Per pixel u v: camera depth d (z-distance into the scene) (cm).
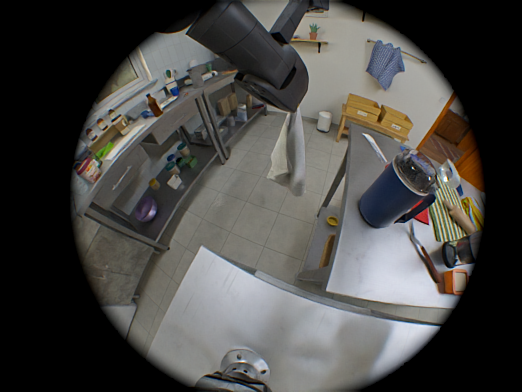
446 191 34.0
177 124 82.8
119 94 63.0
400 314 73.7
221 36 8.0
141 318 72.0
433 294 18.8
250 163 162.0
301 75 17.2
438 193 33.6
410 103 114.3
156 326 71.2
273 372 16.9
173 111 73.7
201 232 120.4
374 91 128.9
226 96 193.2
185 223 124.9
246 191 142.1
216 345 19.9
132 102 74.5
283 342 20.9
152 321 73.0
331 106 174.5
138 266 80.0
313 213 128.2
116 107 62.7
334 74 133.9
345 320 22.5
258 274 89.5
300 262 106.7
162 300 85.2
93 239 43.6
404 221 26.2
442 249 23.7
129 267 71.2
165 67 84.8
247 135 192.0
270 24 98.2
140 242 81.6
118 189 54.8
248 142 183.1
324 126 183.5
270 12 84.2
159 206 110.1
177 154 147.5
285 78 16.1
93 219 44.3
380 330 19.8
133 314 68.7
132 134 58.3
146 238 83.3
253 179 149.7
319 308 24.5
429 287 20.0
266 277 88.4
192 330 21.2
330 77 139.4
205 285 27.2
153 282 92.6
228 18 6.5
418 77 84.3
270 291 26.9
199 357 17.7
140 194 117.7
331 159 163.5
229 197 139.1
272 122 209.0
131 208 109.1
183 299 24.9
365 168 39.4
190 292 26.0
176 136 142.3
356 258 26.5
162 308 81.3
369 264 25.5
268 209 131.4
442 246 24.2
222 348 19.6
